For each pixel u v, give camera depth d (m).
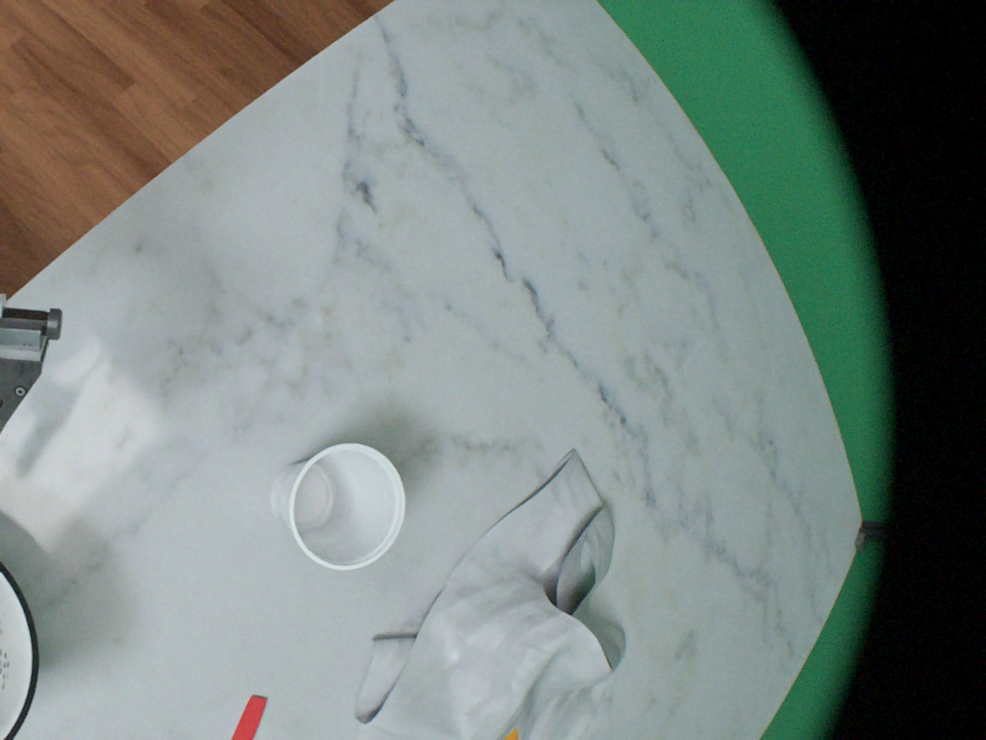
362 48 0.504
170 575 0.489
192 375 0.494
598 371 0.496
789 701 0.472
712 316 0.498
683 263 0.500
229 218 0.498
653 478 0.493
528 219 0.499
